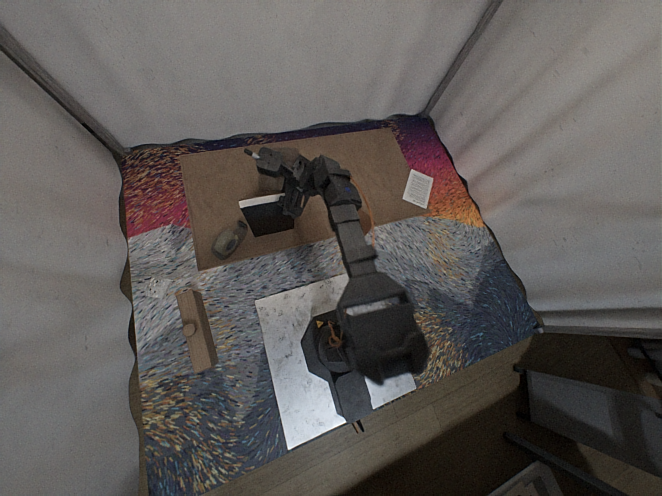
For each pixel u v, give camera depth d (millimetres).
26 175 447
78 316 465
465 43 795
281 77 700
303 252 751
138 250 670
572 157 620
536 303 801
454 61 853
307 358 632
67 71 543
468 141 911
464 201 936
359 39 676
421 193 910
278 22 572
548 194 693
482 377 1593
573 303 698
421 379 683
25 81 501
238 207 764
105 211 640
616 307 615
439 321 751
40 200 452
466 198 943
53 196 490
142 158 765
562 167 643
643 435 1022
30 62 482
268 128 865
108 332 538
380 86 861
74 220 515
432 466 1372
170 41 540
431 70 863
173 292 649
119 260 631
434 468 1370
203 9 515
